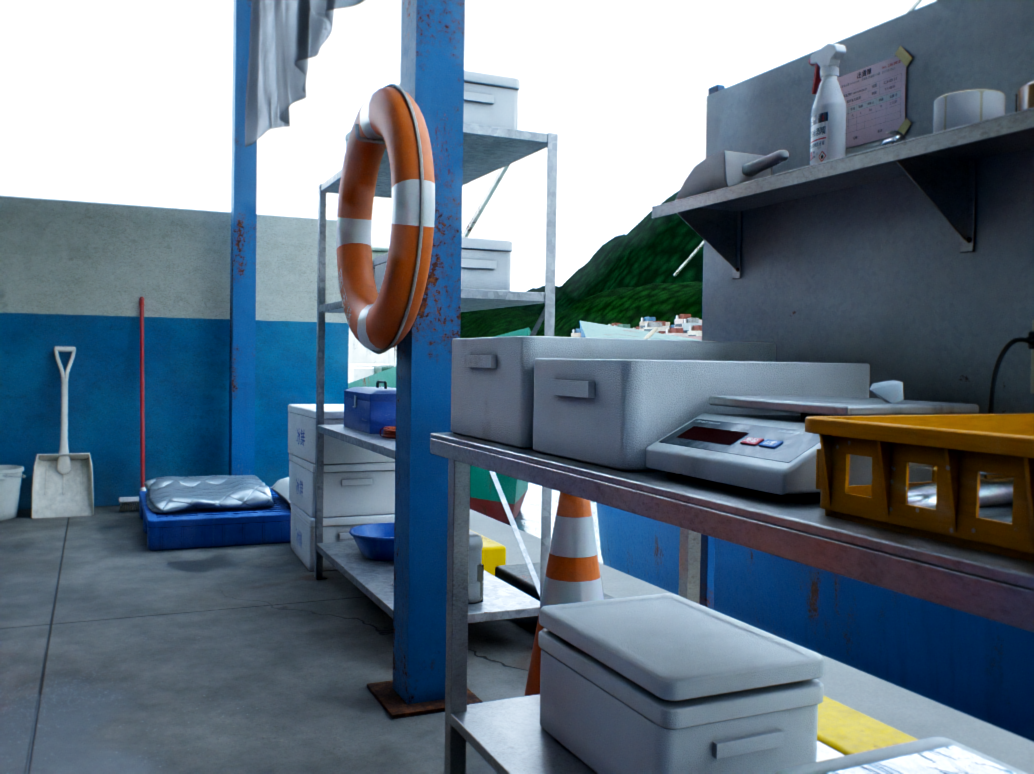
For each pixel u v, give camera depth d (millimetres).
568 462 1492
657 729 1538
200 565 4277
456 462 2000
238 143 5845
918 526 884
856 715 2115
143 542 4774
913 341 1723
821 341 1943
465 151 3197
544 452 1615
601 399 1429
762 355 1900
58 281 5741
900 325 1752
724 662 1621
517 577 3429
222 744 2310
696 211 2142
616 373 1388
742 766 1591
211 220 6099
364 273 2745
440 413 2584
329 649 3082
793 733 1634
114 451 5904
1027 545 780
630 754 1612
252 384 5928
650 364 1370
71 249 5765
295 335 6346
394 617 2684
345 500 4234
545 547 3088
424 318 2557
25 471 5700
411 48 2557
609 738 1678
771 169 2029
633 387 1365
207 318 6109
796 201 2014
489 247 3048
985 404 1582
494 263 3057
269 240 6254
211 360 6127
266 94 5154
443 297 2577
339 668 2895
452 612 2008
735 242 2190
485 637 3246
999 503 972
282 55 4653
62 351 5743
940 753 1362
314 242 6378
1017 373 1527
